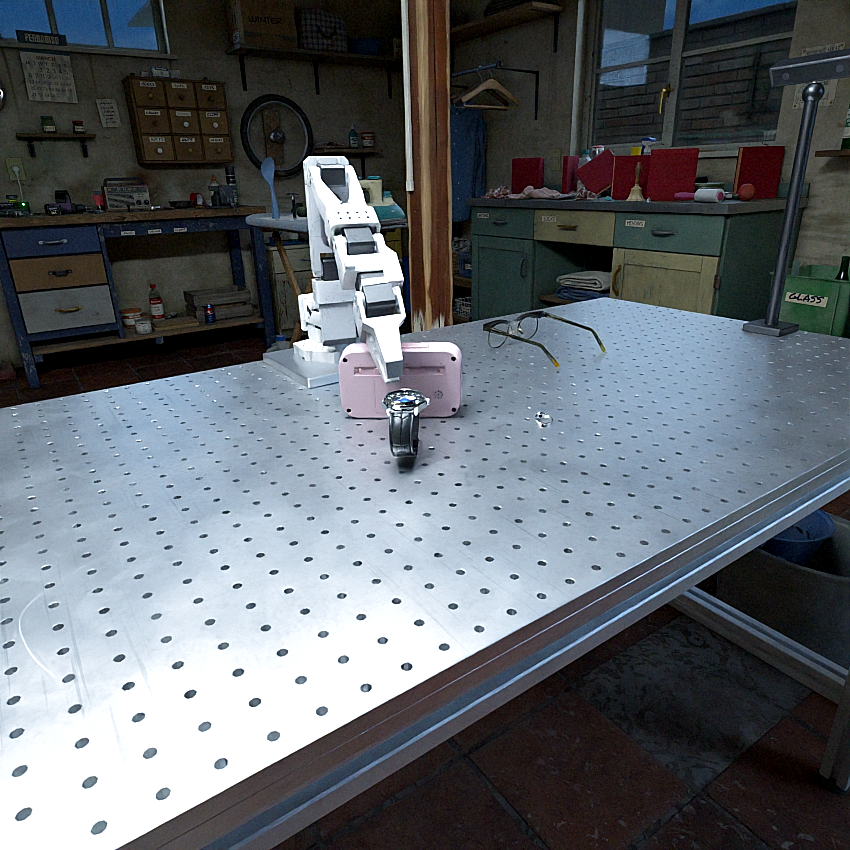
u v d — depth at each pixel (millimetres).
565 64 3486
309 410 711
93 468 576
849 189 2485
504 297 3503
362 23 4344
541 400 720
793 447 582
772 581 1310
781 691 1294
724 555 515
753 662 1370
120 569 424
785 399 704
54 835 251
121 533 467
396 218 2105
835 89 2447
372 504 500
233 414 701
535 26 3600
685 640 1440
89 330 3435
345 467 565
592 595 394
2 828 254
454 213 4091
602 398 721
